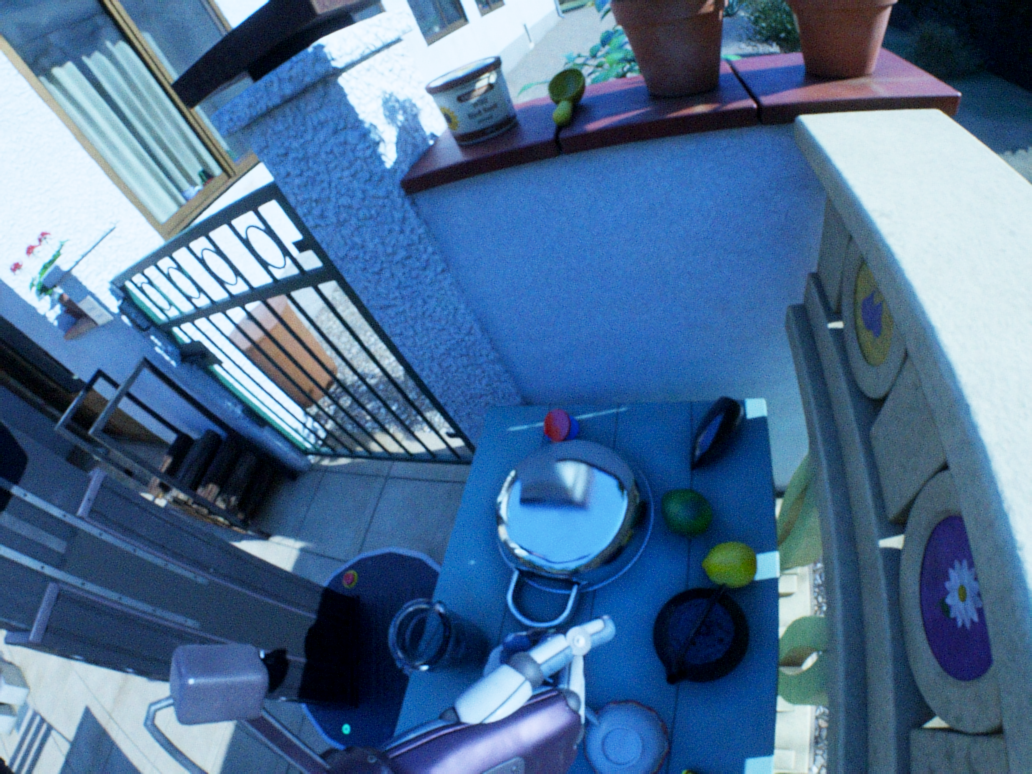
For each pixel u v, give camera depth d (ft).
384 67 1.642
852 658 0.942
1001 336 0.506
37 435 9.258
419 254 2.116
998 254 0.588
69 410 4.011
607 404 2.486
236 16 5.847
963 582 0.609
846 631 0.992
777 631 1.488
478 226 1.960
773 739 1.247
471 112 1.609
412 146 1.867
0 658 5.619
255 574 2.408
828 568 1.173
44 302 3.842
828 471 1.293
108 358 4.322
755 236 1.659
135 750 3.637
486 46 15.977
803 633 1.808
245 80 6.758
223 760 3.353
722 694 1.422
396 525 4.584
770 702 1.334
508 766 0.451
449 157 1.725
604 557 1.802
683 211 1.661
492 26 16.596
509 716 0.498
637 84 1.638
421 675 1.866
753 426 2.079
